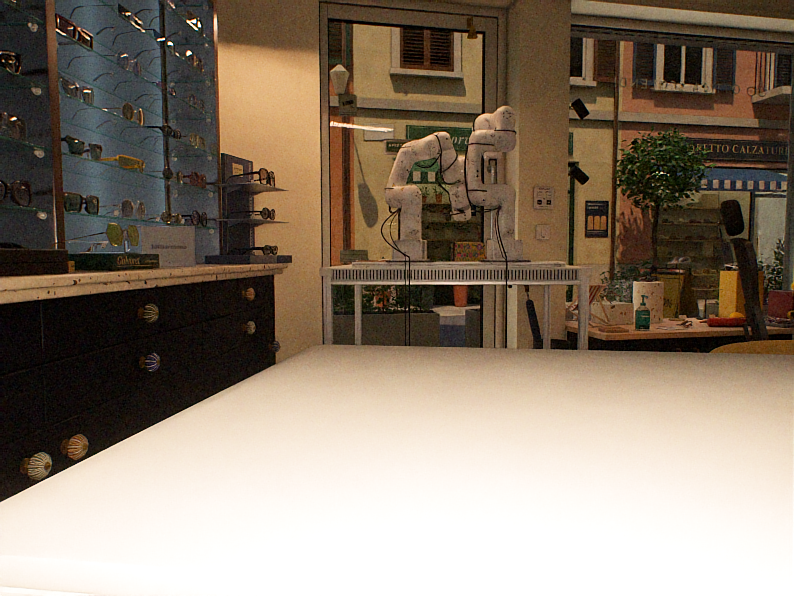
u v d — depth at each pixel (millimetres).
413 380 376
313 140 2706
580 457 234
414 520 178
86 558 157
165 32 2155
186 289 1527
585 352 482
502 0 3318
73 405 1083
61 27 1619
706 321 3535
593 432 266
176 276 1392
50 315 1021
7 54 1200
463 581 145
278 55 2649
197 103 2161
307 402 321
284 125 2674
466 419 287
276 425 278
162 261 1493
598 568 151
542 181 3337
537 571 150
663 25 3647
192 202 2187
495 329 3539
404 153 2339
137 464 227
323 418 289
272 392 344
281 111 2667
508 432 266
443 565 153
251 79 2631
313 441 254
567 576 148
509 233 2211
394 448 245
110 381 1197
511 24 3364
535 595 139
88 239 1736
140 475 216
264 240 2687
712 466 224
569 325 3413
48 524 177
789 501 193
